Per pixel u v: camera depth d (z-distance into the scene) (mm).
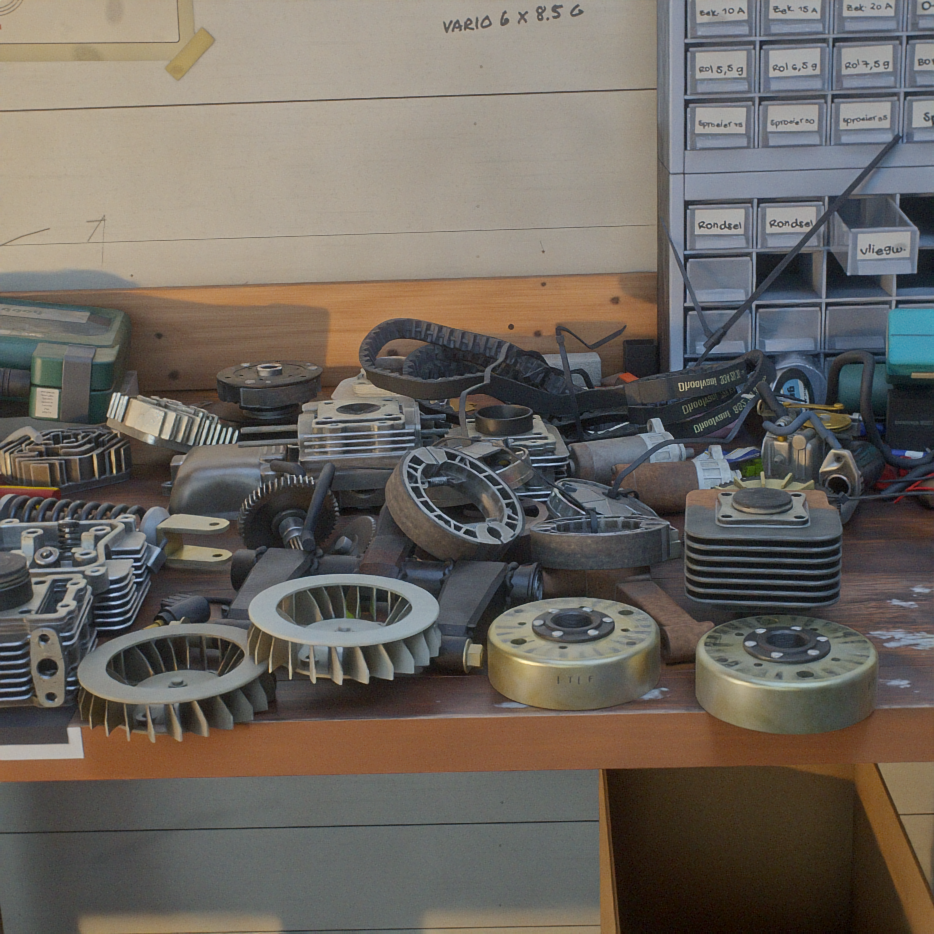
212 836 2043
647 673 1050
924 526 1339
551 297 1819
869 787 1528
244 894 2066
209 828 2044
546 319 1826
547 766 1039
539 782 2013
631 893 1650
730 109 1605
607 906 1426
